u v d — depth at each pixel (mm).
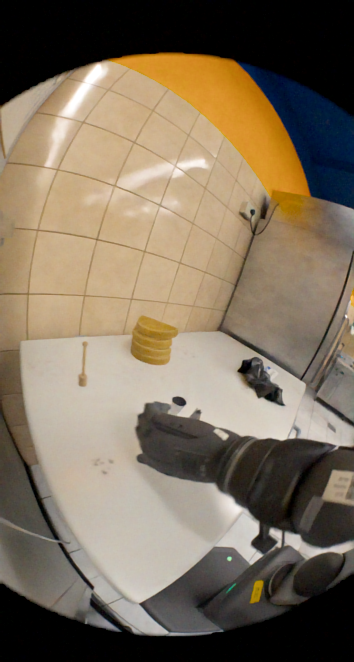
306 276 817
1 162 153
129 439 298
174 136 403
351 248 581
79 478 199
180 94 247
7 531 116
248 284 1089
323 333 783
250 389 595
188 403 442
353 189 1077
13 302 424
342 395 2258
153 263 703
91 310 632
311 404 2522
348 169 752
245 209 806
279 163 810
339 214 571
